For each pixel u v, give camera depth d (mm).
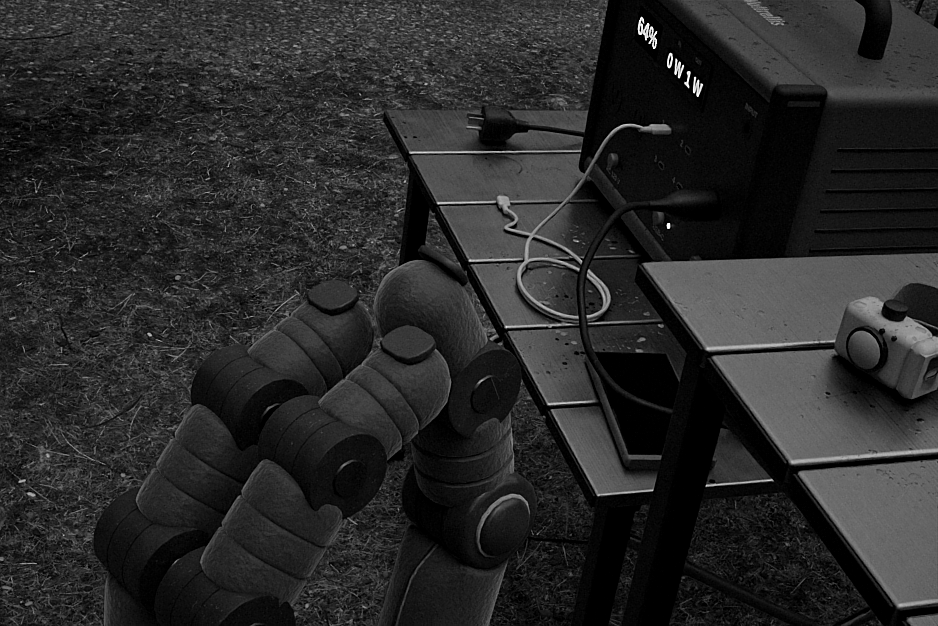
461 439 356
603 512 1113
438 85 2907
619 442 1099
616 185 1439
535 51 3148
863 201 1193
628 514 1110
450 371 344
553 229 1411
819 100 1127
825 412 726
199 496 329
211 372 337
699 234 1267
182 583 314
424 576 376
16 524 1622
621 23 1412
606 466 1084
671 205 1218
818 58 1191
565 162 1552
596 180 1478
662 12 1322
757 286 832
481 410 354
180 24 3016
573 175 1526
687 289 819
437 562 377
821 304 824
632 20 1387
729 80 1203
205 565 313
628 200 1412
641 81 1372
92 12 3011
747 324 793
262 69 2862
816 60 1186
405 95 2839
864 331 747
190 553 320
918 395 741
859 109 1142
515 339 1225
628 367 1188
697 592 1670
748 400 726
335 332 340
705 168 1251
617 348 1233
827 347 788
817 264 866
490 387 353
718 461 1108
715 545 1749
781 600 1677
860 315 754
